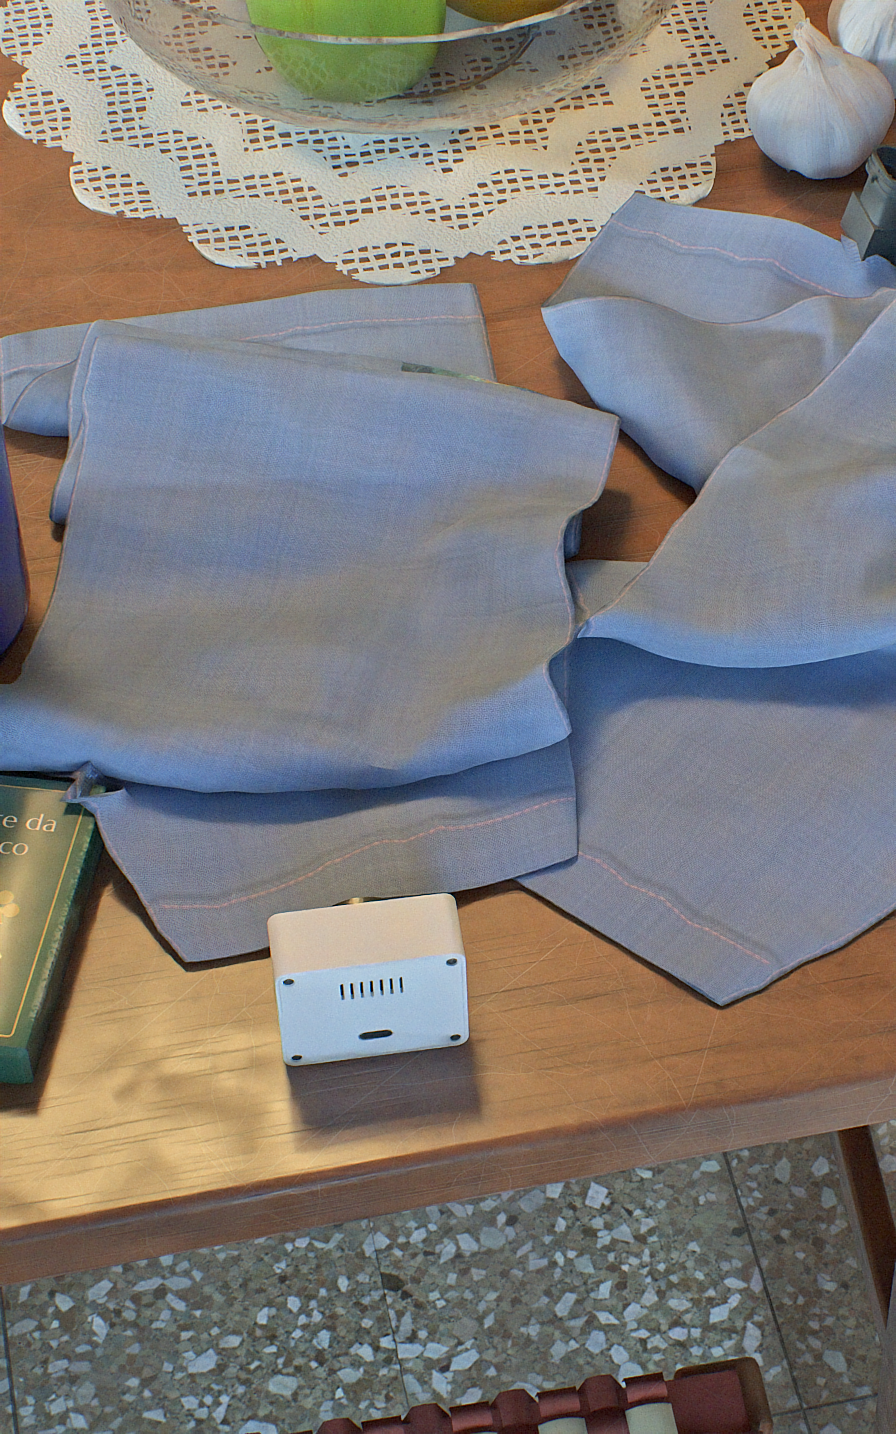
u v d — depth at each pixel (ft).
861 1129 4.788
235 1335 5.523
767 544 3.141
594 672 3.114
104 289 3.510
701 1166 5.772
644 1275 5.615
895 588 3.104
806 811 2.984
